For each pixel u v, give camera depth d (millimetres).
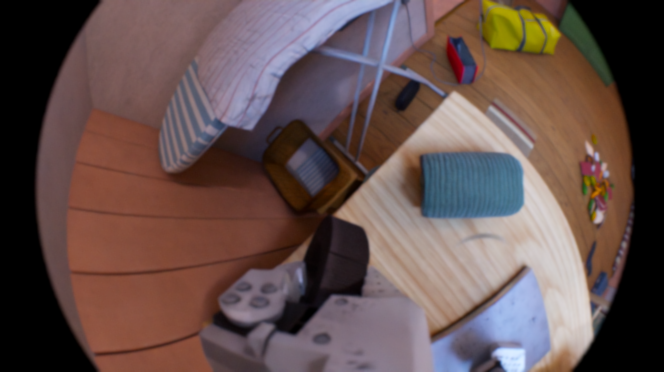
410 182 202
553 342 80
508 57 832
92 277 102
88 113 189
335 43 732
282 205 830
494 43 826
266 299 55
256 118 308
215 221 459
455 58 870
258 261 477
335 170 880
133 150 343
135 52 252
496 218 164
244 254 457
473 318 146
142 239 250
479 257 166
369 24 539
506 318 129
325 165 905
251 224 572
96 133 225
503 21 628
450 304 169
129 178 294
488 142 174
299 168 949
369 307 57
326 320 51
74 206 114
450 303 170
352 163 1162
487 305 146
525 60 771
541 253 134
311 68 769
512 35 682
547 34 445
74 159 131
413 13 800
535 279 123
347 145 1100
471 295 162
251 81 262
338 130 1217
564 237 120
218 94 291
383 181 212
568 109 616
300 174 945
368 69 997
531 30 526
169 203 368
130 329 116
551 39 454
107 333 67
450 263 177
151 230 281
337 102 1060
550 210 135
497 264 157
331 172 891
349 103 1131
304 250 236
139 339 118
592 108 433
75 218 109
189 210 410
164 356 134
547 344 81
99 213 177
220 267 369
